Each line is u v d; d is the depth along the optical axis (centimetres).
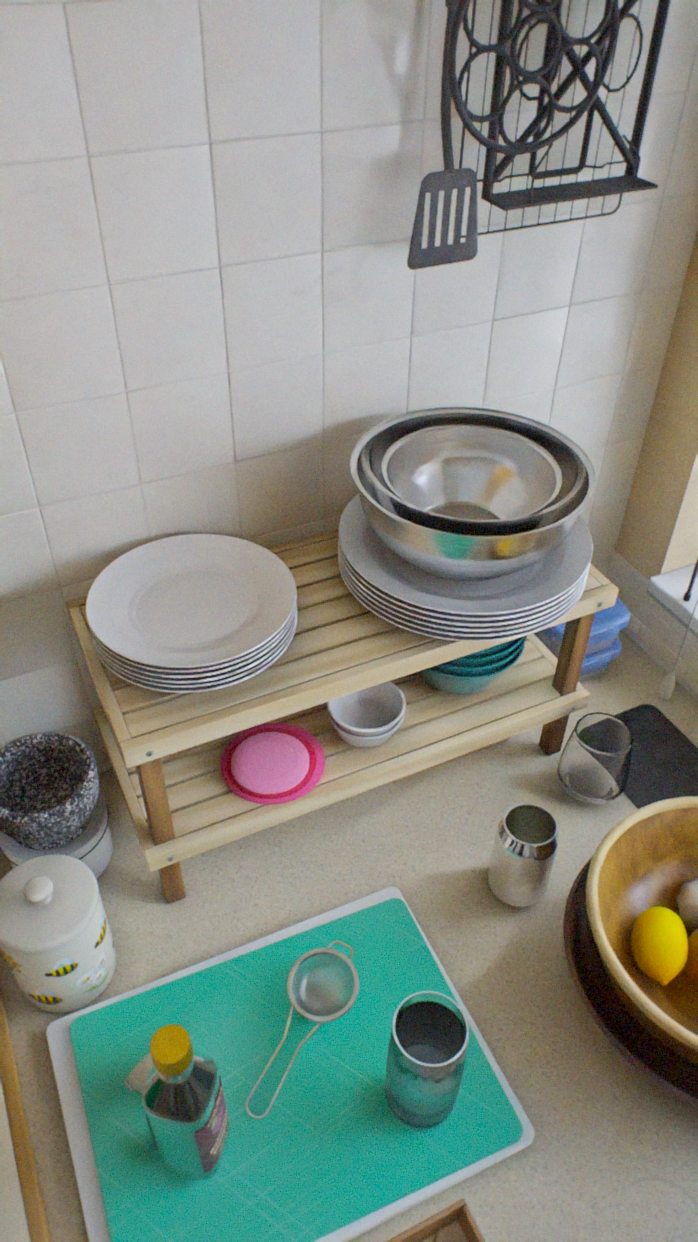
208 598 90.8
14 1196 77.1
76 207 74.0
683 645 124.9
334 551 103.5
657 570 126.6
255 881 102.5
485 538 81.9
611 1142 82.5
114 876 102.8
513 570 87.7
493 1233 77.1
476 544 83.2
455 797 111.7
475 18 78.7
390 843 106.6
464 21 72.6
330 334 91.3
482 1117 82.1
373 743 100.7
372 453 96.6
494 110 80.1
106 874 102.9
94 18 66.8
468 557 84.5
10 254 73.9
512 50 75.6
